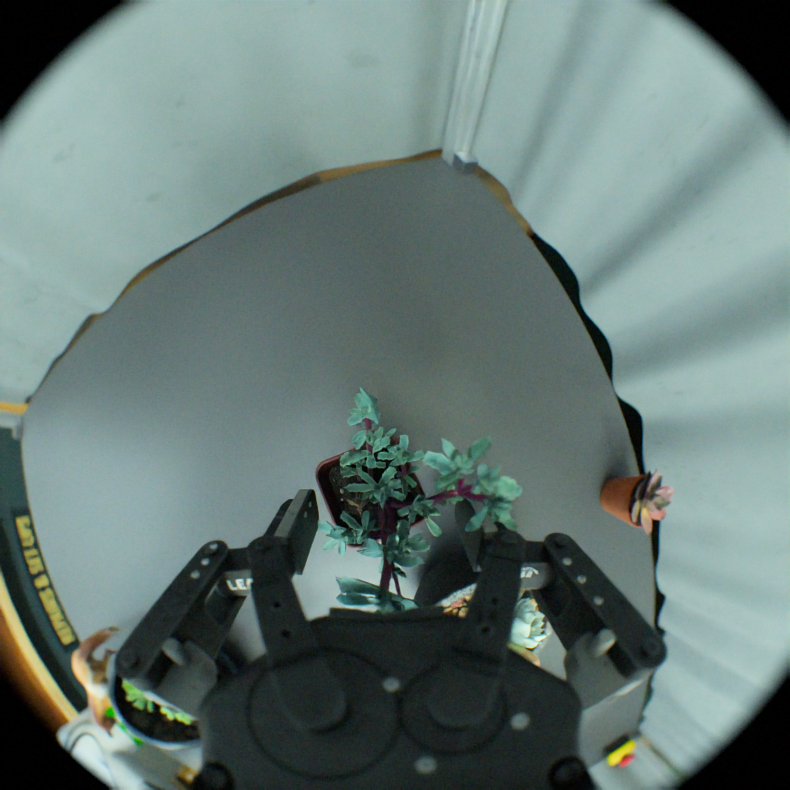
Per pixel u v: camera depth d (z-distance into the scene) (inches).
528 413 9.57
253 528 8.72
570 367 9.91
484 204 11.27
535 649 5.08
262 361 9.75
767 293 2.08
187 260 10.63
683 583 6.13
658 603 14.28
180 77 2.87
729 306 3.68
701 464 5.90
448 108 9.14
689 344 5.56
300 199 11.19
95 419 9.16
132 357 9.74
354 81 6.44
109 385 9.48
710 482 5.41
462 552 8.72
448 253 10.64
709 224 3.08
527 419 9.53
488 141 9.97
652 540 16.21
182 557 8.32
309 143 9.52
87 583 7.27
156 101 3.14
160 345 9.84
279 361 9.75
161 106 3.50
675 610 6.72
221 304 10.16
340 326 10.00
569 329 10.19
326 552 8.66
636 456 17.75
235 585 2.64
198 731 2.81
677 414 7.38
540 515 8.94
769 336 2.25
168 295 10.28
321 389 9.60
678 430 7.31
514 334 10.07
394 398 9.59
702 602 4.63
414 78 6.77
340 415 9.47
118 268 9.26
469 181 11.58
